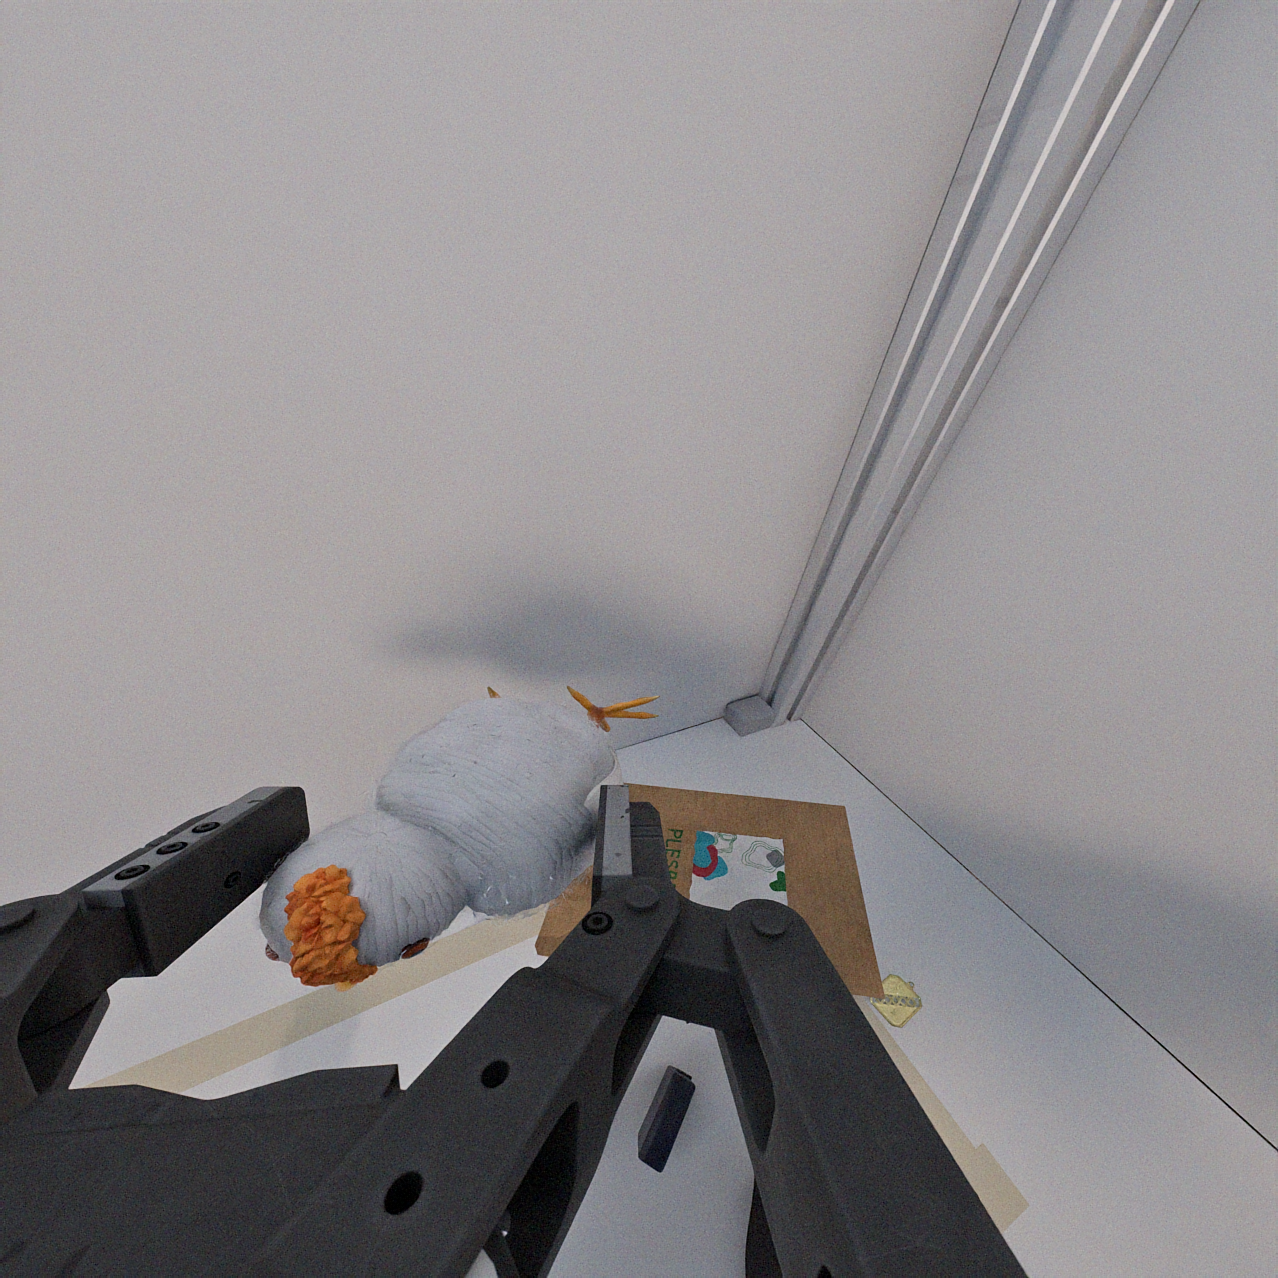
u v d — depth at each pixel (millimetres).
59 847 268
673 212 163
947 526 287
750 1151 54
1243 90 149
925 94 167
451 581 240
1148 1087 271
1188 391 182
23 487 149
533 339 175
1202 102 156
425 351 165
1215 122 155
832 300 210
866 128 168
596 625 312
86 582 175
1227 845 223
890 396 249
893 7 147
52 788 237
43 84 102
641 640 345
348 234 137
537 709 143
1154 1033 289
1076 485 224
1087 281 195
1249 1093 254
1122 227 181
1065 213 186
